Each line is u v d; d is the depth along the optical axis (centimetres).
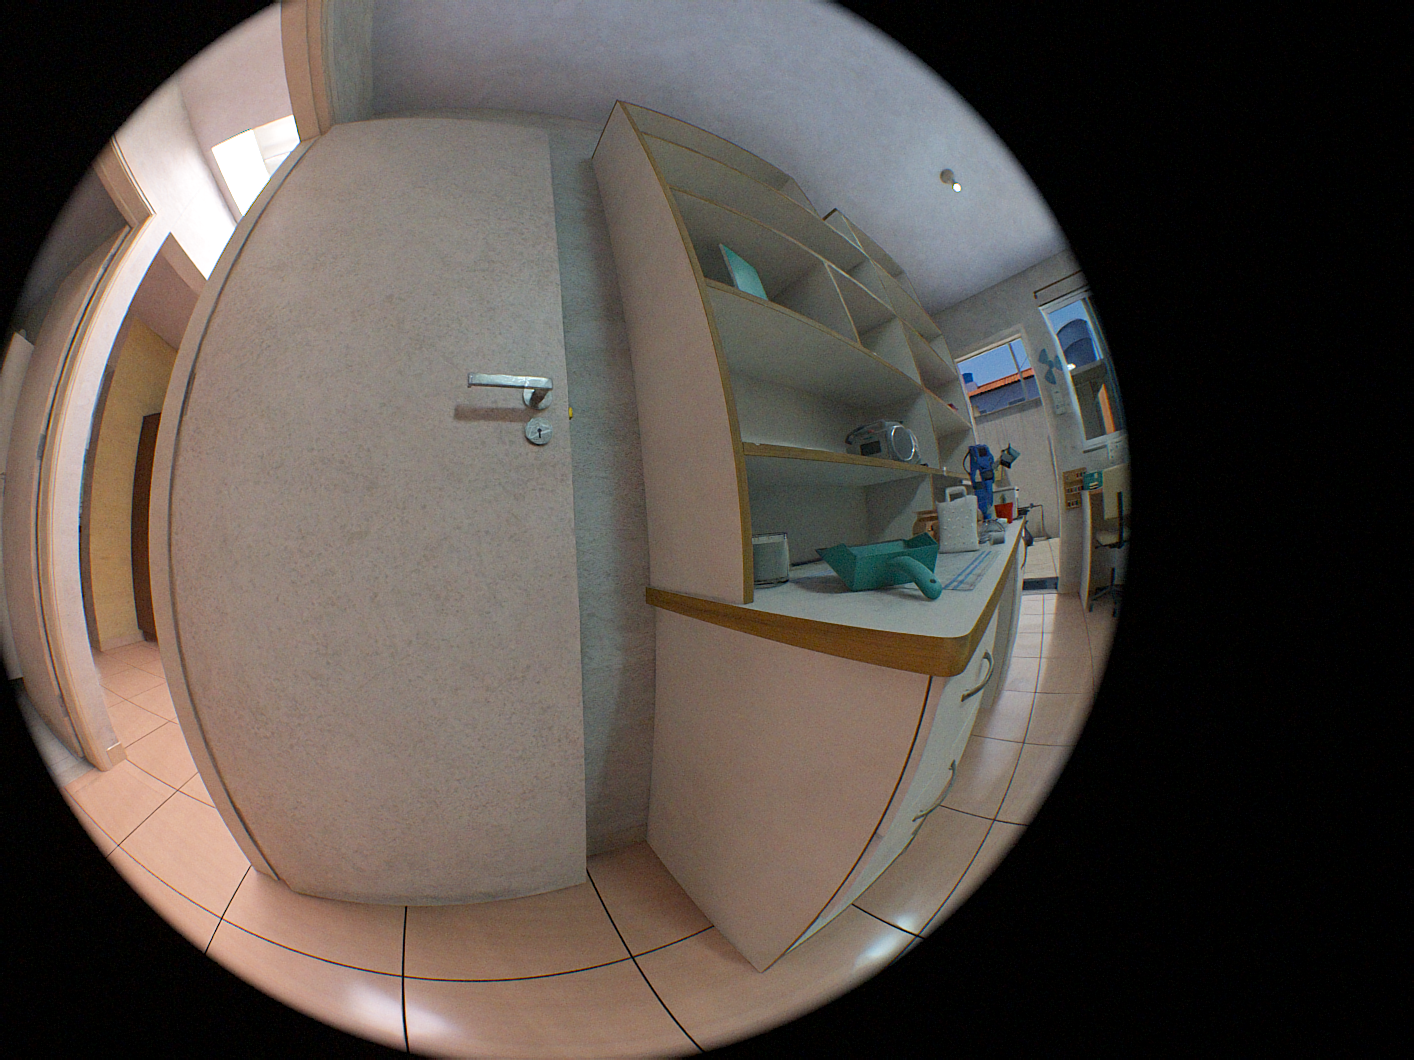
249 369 42.3
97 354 37.3
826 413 90.6
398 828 40.0
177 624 35.8
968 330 129.2
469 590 50.7
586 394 72.0
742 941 18.6
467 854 42.6
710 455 50.3
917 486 70.4
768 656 38.2
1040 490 162.9
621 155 64.5
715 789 42.9
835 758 23.8
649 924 32.2
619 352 75.2
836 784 22.1
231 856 25.9
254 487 41.6
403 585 47.8
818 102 46.9
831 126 57.3
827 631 27.8
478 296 56.6
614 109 61.2
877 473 64.9
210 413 39.3
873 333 89.1
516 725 49.9
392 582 47.3
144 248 40.9
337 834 35.7
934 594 22.8
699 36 34.8
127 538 131.3
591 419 71.6
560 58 56.6
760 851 28.2
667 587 63.2
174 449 38.5
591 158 85.6
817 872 17.2
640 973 18.1
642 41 44.1
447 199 57.0
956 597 20.7
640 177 58.3
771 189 65.7
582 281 75.8
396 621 46.7
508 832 45.9
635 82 67.4
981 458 47.7
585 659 65.5
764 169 75.3
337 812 37.1
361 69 39.9
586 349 73.4
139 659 101.0
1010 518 50.7
